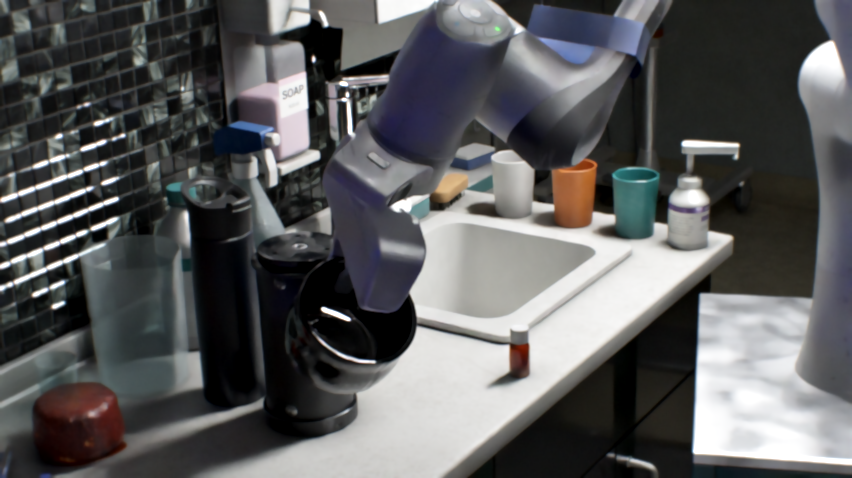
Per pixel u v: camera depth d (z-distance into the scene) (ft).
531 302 5.866
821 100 5.140
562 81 4.144
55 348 5.392
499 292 6.824
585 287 6.086
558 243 6.569
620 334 5.698
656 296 5.986
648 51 14.519
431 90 3.972
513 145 4.232
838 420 5.102
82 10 5.284
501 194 6.928
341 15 6.310
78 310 5.536
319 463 4.731
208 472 4.697
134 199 5.695
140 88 5.613
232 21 5.883
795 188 15.447
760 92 15.317
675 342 6.510
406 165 4.098
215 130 6.037
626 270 6.273
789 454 4.882
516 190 6.895
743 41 15.236
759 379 5.432
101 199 5.536
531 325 5.705
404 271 4.159
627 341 5.772
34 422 4.777
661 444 6.586
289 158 6.118
